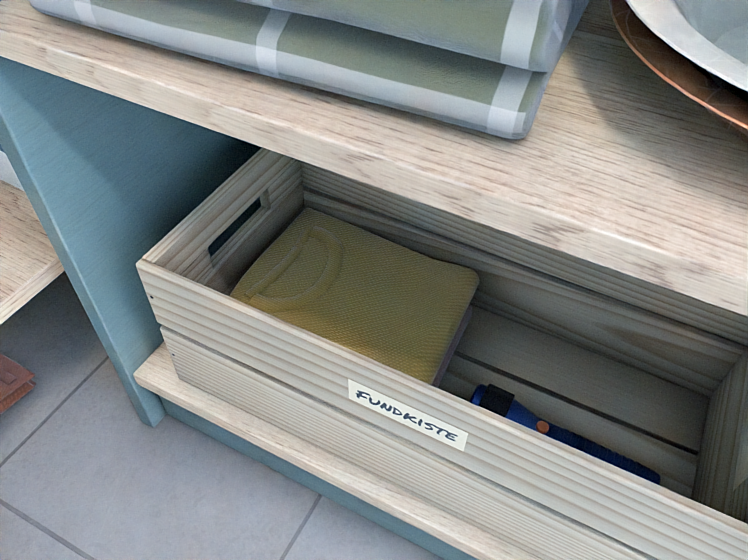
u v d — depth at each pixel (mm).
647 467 540
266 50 287
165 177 544
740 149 280
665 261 238
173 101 309
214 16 292
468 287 578
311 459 548
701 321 539
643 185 262
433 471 481
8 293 514
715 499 463
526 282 604
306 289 567
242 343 487
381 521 601
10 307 516
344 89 285
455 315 556
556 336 635
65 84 420
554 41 272
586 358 615
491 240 589
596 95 307
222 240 661
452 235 609
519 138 271
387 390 432
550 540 467
